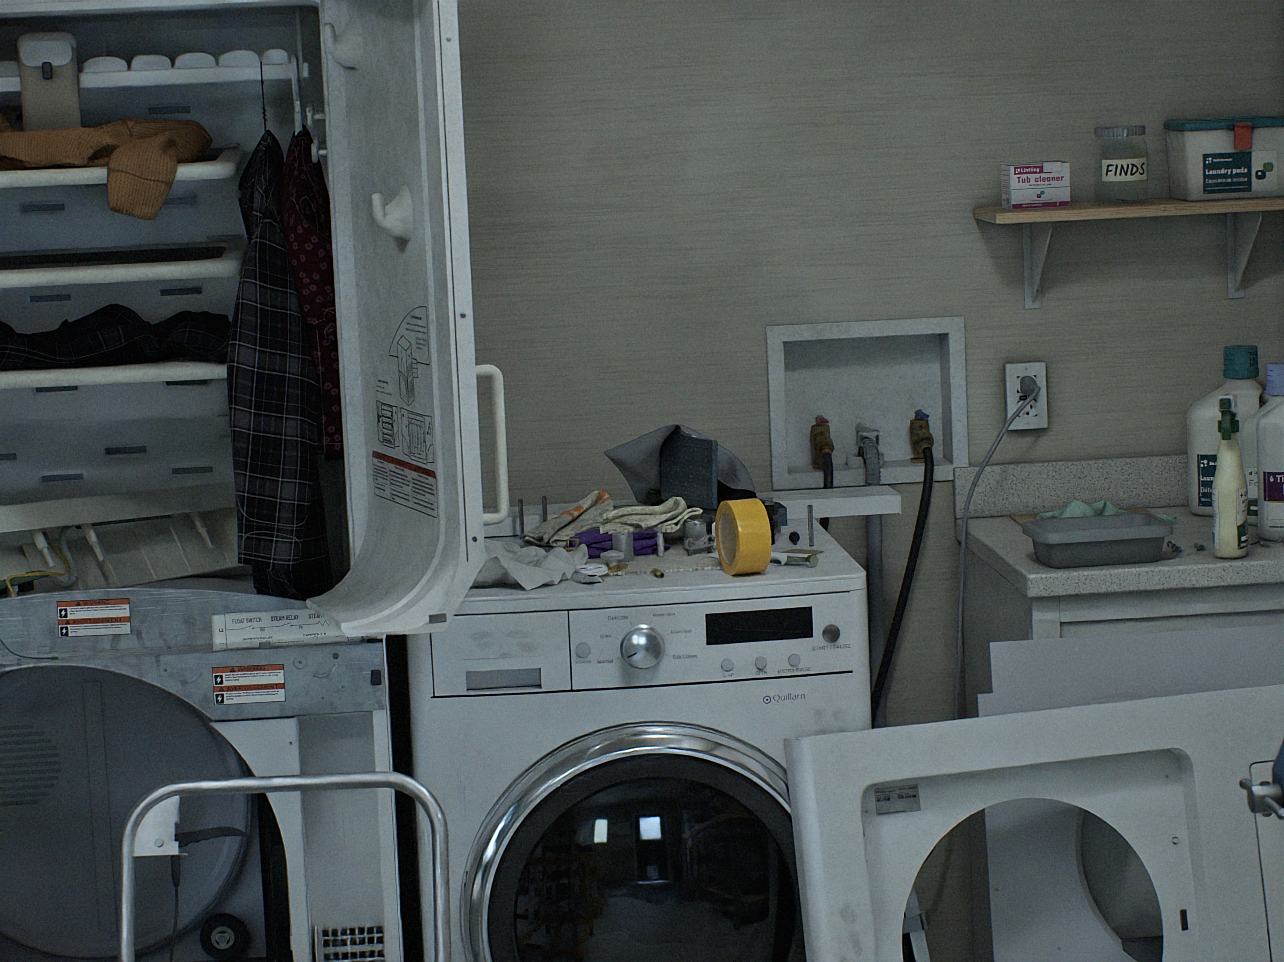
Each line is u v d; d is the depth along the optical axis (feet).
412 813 17.890
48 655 15.767
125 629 15.859
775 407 18.647
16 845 17.536
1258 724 16.338
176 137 15.662
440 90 14.006
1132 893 17.226
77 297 17.241
